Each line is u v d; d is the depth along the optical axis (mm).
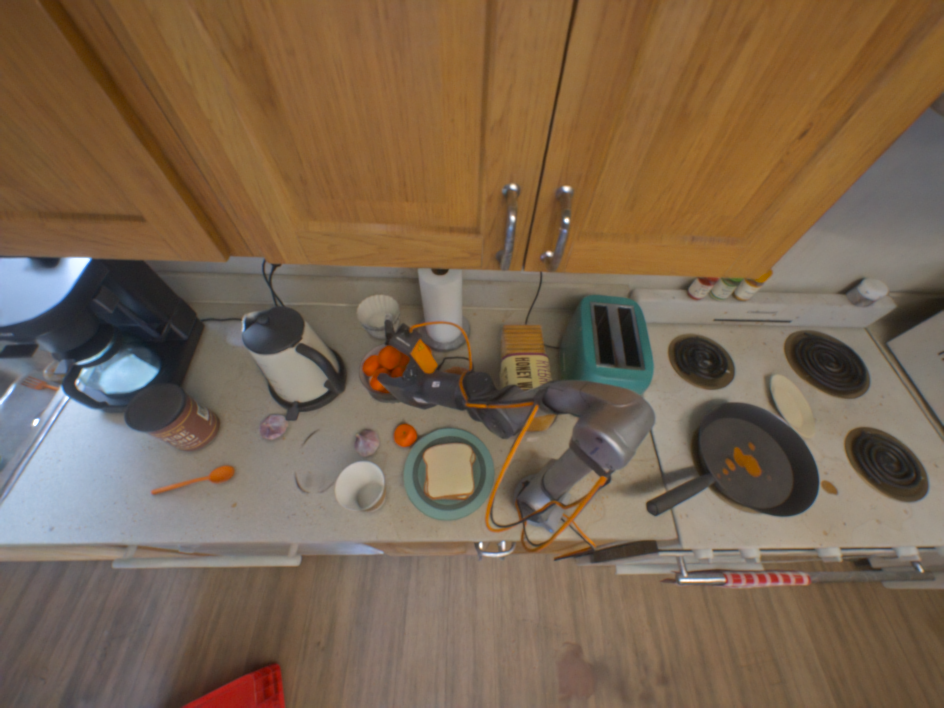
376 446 820
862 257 961
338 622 1398
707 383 986
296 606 1417
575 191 417
